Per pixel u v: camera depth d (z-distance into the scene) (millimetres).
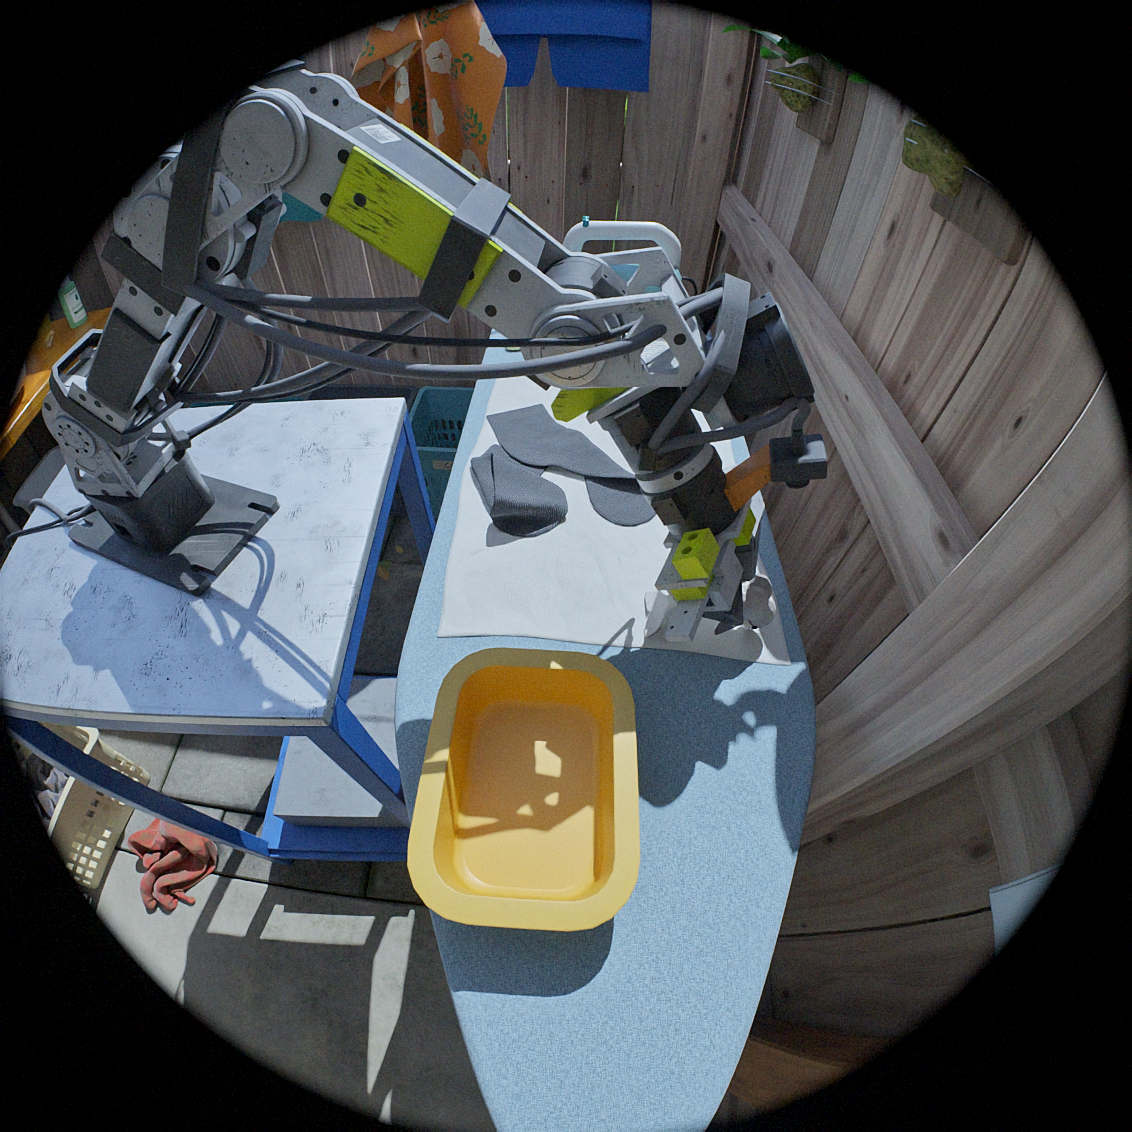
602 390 325
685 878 341
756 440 1003
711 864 347
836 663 660
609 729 363
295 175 212
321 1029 869
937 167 339
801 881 690
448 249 235
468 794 368
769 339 279
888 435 508
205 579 432
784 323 272
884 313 567
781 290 796
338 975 940
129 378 305
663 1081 264
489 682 390
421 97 820
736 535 360
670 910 328
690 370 277
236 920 985
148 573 435
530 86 1042
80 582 435
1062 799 269
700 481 343
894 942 465
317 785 953
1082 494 205
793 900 705
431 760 330
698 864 347
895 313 545
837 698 433
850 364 593
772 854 351
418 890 281
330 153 207
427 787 319
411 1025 893
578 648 454
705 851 353
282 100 181
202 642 403
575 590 493
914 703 330
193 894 1006
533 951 311
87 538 457
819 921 624
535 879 335
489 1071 266
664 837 359
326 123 198
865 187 588
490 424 652
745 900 332
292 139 193
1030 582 239
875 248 578
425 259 242
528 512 531
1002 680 254
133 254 240
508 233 258
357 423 591
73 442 348
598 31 853
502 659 378
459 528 538
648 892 335
